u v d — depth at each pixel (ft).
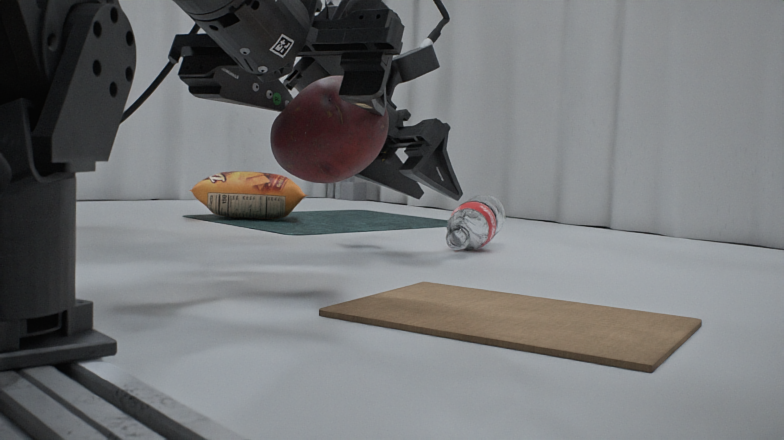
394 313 1.716
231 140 5.066
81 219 3.475
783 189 3.422
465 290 2.030
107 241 2.793
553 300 1.941
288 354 1.404
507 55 4.544
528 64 4.421
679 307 1.993
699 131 3.677
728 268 2.745
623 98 3.987
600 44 4.101
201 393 1.170
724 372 1.401
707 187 3.666
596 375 1.349
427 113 5.014
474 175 4.793
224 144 4.990
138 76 4.613
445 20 2.856
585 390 1.261
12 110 0.890
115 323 1.583
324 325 1.639
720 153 3.629
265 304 1.825
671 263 2.815
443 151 2.640
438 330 1.578
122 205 4.251
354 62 1.686
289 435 1.016
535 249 3.060
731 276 2.559
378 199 5.381
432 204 5.041
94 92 0.959
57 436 0.713
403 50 5.206
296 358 1.380
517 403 1.183
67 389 0.841
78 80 0.924
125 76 1.048
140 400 0.816
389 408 1.137
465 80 4.768
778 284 2.432
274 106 1.995
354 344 1.493
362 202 5.192
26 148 0.862
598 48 4.103
